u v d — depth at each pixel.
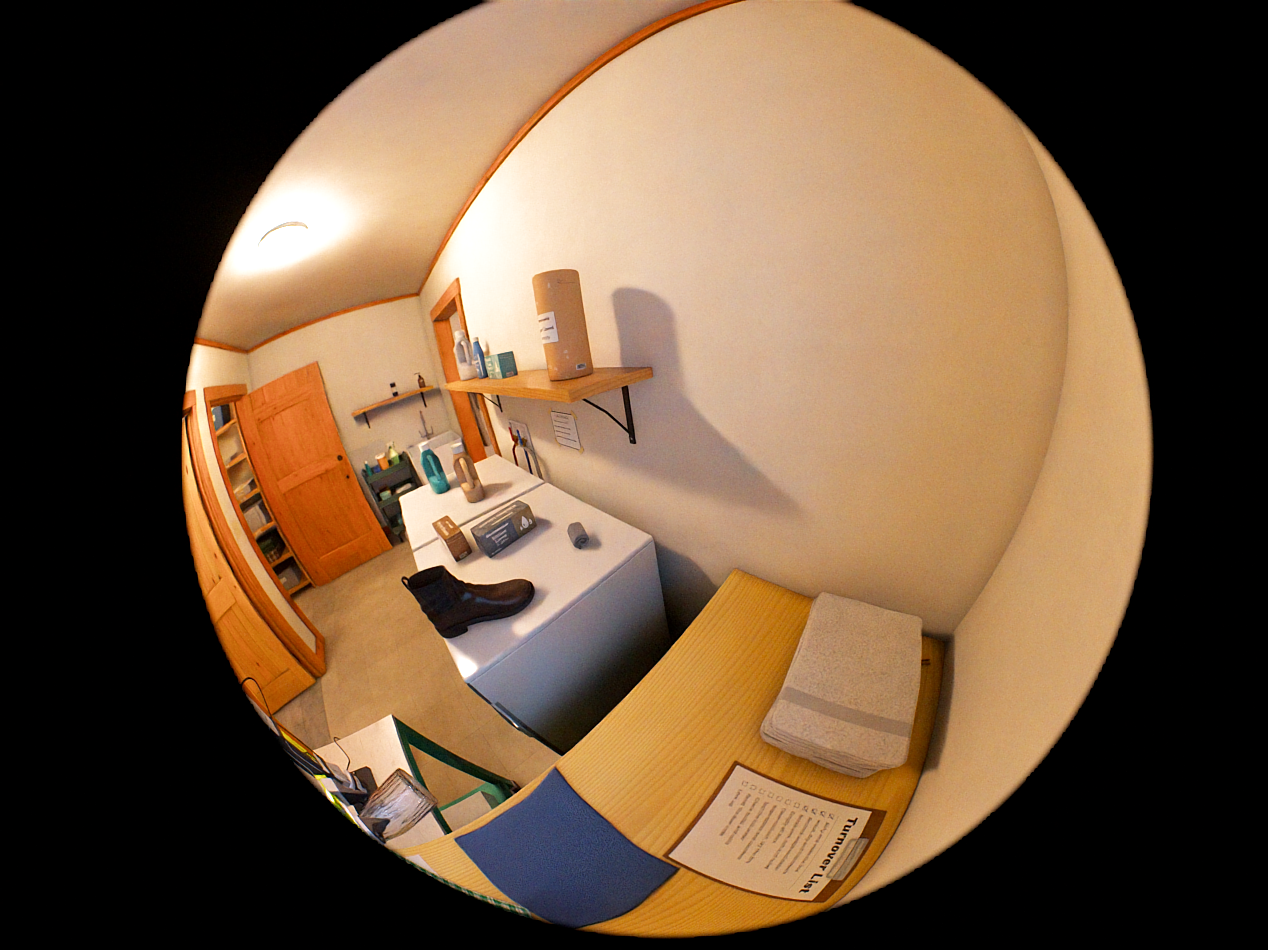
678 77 0.371
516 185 0.833
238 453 1.049
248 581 0.574
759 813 0.278
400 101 0.262
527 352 1.186
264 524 1.237
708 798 0.321
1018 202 0.157
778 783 0.325
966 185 0.212
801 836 0.216
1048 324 0.211
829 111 0.278
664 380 0.766
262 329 0.962
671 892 0.142
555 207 0.761
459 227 1.265
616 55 0.381
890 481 0.493
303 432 1.549
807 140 0.333
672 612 1.235
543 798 0.311
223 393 0.587
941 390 0.381
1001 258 0.231
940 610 0.479
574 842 0.235
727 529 0.824
